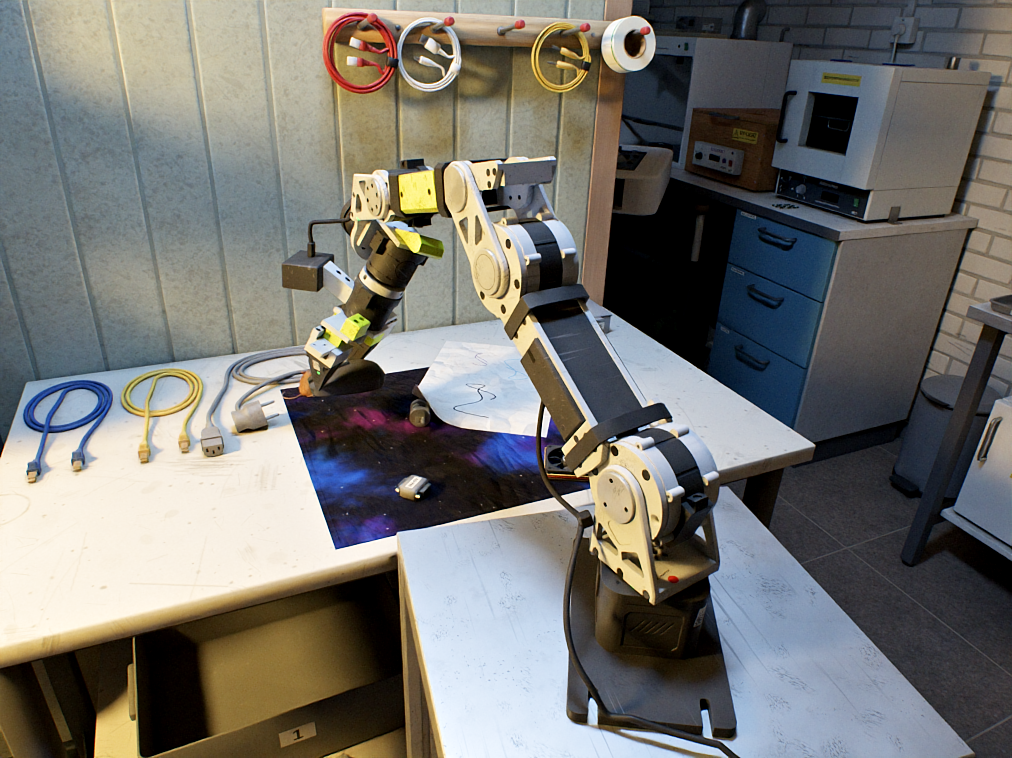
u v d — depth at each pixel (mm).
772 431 1013
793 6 2880
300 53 1035
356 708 1027
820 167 2239
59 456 886
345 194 1150
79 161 978
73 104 947
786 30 2901
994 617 1870
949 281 2405
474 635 607
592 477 580
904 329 2413
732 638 614
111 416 980
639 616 563
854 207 2190
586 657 577
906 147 2100
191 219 1070
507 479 879
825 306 2202
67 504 799
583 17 1186
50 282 1026
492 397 1071
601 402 582
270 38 1011
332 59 1018
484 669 575
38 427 936
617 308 3893
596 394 585
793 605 652
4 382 1057
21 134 936
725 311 2604
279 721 971
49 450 897
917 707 554
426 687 598
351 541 762
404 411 1023
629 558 574
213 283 1124
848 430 2528
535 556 702
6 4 871
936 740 527
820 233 2144
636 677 561
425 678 579
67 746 1267
